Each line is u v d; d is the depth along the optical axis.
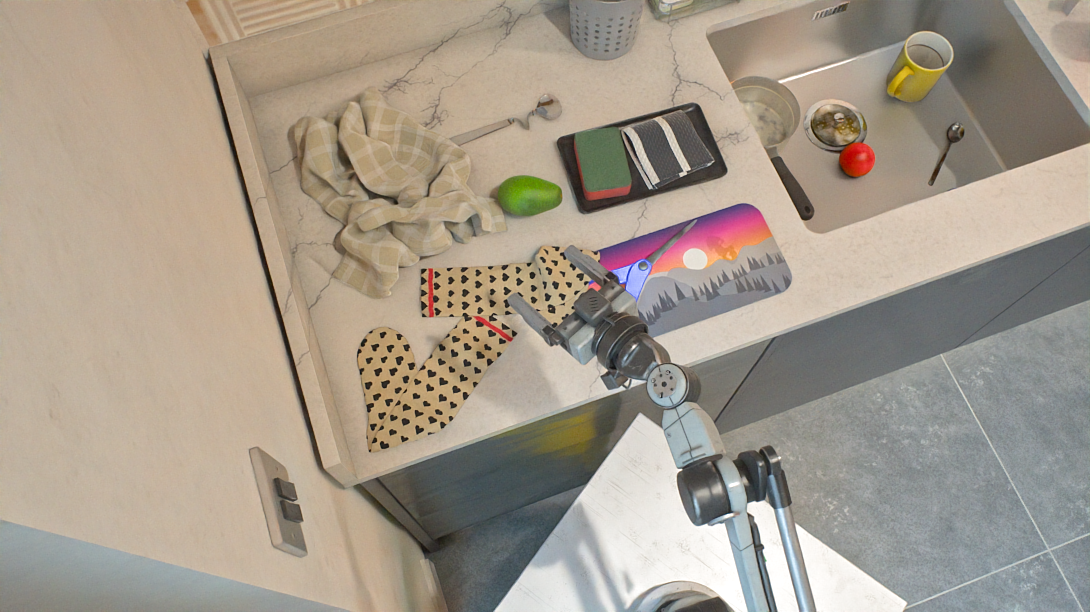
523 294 1.189
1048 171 1.266
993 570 1.955
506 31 1.351
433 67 1.326
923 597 1.934
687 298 1.188
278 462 0.792
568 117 1.295
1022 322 1.979
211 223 0.897
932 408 2.089
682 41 1.345
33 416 0.387
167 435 0.551
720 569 1.224
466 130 1.286
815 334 1.360
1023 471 2.036
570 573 1.221
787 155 1.522
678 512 1.252
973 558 1.965
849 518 1.995
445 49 1.338
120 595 0.512
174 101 0.918
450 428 1.126
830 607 1.207
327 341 1.168
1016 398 2.099
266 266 1.149
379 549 1.305
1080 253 1.515
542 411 1.134
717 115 1.297
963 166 1.516
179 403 0.597
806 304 1.190
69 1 0.658
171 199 0.765
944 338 1.806
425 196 1.197
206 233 0.858
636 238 1.220
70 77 0.599
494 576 1.946
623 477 1.270
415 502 1.437
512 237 1.224
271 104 1.301
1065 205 1.246
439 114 1.296
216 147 1.076
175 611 0.611
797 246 1.221
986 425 2.075
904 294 1.329
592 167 1.223
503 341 1.165
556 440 1.391
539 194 1.190
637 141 1.252
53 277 0.459
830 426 2.072
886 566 1.958
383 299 1.190
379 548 1.309
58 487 0.388
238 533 0.631
